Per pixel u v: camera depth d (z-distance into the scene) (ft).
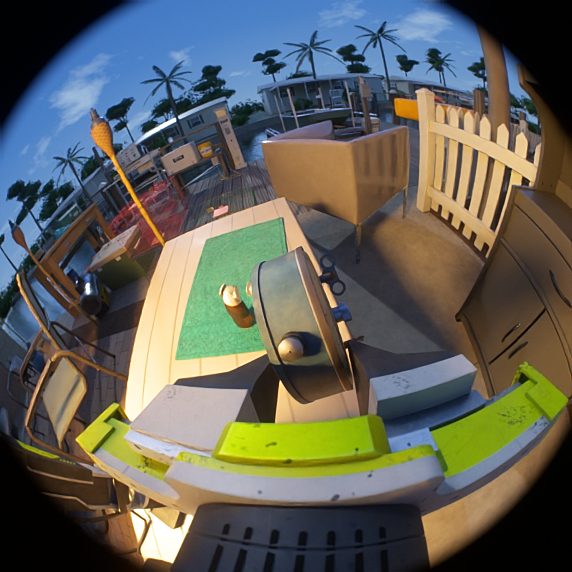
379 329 3.118
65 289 5.112
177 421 0.171
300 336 0.300
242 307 1.287
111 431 0.168
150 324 1.706
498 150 1.725
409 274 3.634
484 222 2.882
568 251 0.497
